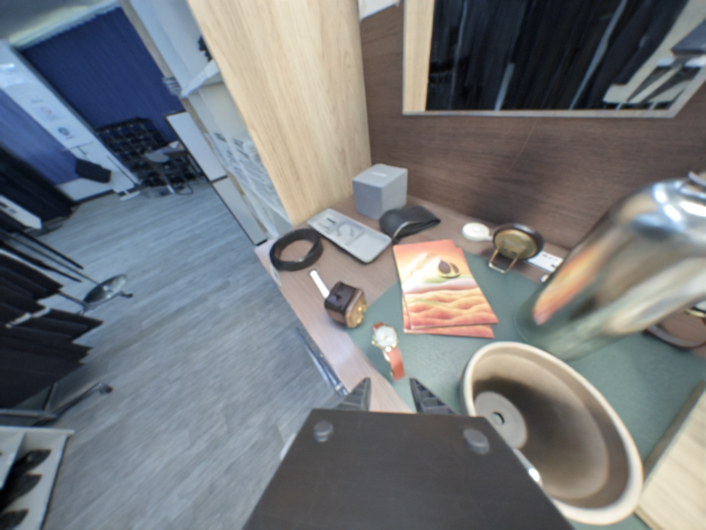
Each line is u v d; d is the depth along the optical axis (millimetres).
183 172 4095
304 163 557
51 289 1309
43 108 3286
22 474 930
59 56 3129
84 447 1021
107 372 1308
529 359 202
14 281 1148
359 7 437
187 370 1224
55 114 3378
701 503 164
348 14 457
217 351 1282
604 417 159
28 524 811
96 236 2976
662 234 138
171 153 3208
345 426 64
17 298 1079
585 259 188
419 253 418
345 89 533
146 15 752
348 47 489
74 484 921
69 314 1245
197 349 1317
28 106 3199
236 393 1082
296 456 53
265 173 692
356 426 64
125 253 2440
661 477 176
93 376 1305
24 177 3493
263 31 381
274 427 946
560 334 234
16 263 1173
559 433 187
